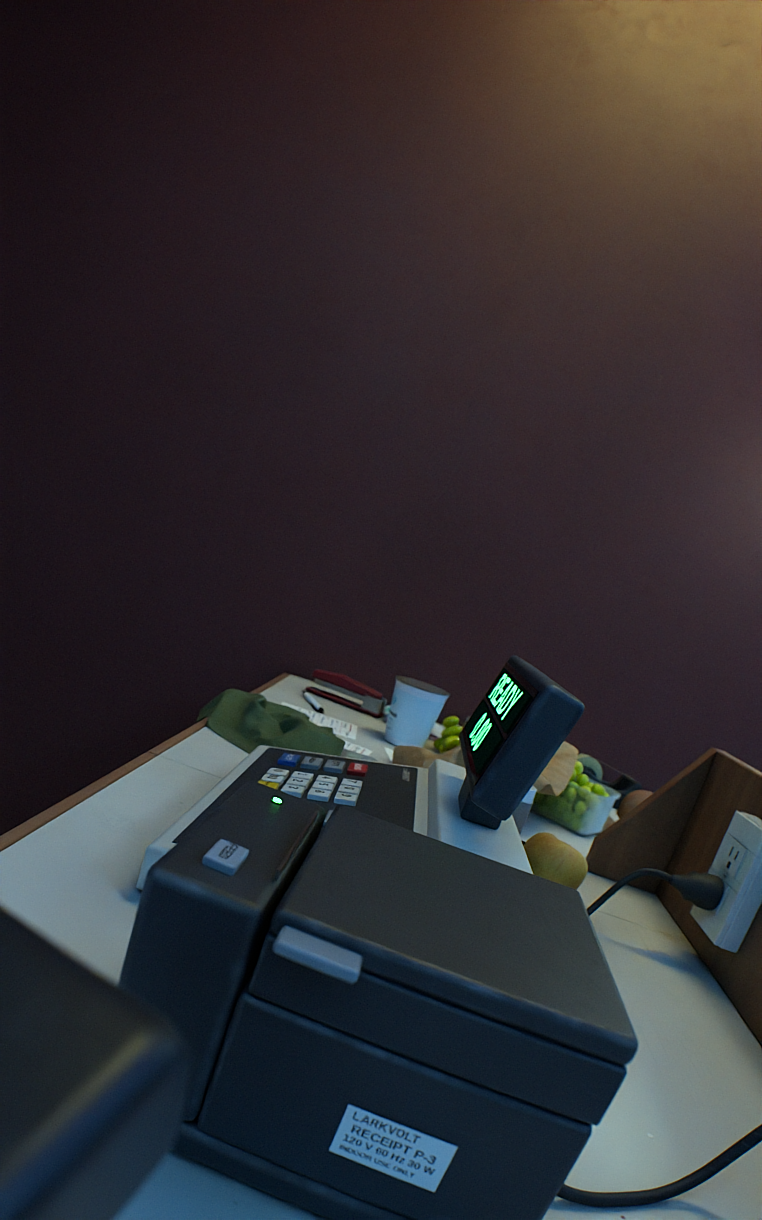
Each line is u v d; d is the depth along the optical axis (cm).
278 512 153.4
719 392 130.6
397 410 144.9
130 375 155.8
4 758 177.3
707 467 133.4
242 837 32.5
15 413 163.0
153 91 144.6
